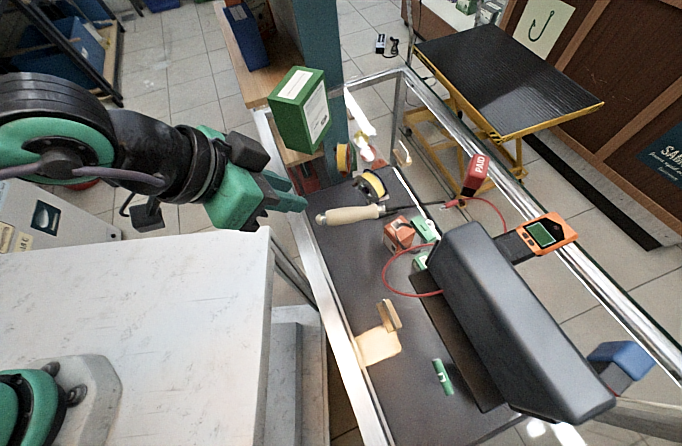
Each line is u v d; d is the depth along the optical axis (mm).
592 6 1213
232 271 514
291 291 1404
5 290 528
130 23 3097
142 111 2265
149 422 403
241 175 247
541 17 1417
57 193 1862
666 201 1222
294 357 1025
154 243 557
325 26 658
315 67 732
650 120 1165
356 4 2967
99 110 179
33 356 463
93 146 166
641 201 1300
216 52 2663
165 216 1702
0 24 2161
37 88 157
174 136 210
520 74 1191
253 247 537
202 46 2741
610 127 1308
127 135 184
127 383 431
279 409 945
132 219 260
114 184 1824
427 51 1331
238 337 453
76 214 1363
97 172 164
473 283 295
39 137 148
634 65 1154
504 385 316
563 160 1582
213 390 417
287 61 872
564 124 1503
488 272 293
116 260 543
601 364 347
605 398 233
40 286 527
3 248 1017
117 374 438
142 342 460
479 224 323
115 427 403
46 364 411
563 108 1065
